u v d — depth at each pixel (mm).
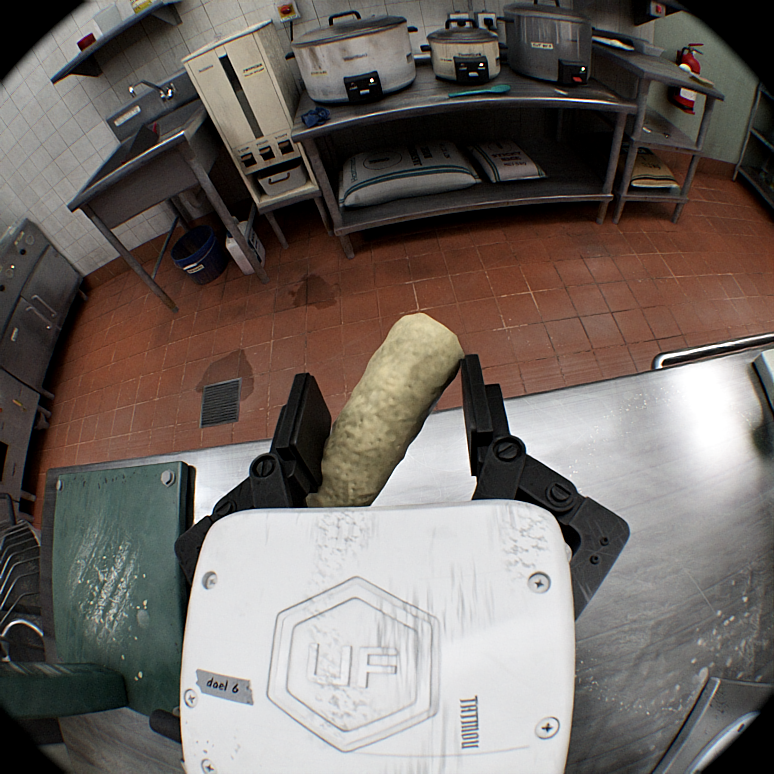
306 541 89
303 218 1921
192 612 80
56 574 293
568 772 153
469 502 90
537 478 110
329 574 81
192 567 110
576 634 212
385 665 65
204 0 784
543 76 992
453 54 946
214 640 73
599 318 1311
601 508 99
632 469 256
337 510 95
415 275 1568
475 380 132
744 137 1211
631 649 193
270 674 66
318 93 1080
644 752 139
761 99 843
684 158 1574
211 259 1739
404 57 970
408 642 68
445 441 300
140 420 1541
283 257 1799
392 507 94
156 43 907
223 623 76
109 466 359
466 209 1455
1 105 697
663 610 199
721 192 1525
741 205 1451
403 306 1504
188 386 1558
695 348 358
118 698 208
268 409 1420
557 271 1447
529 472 112
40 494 1503
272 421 1391
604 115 1170
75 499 332
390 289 1558
